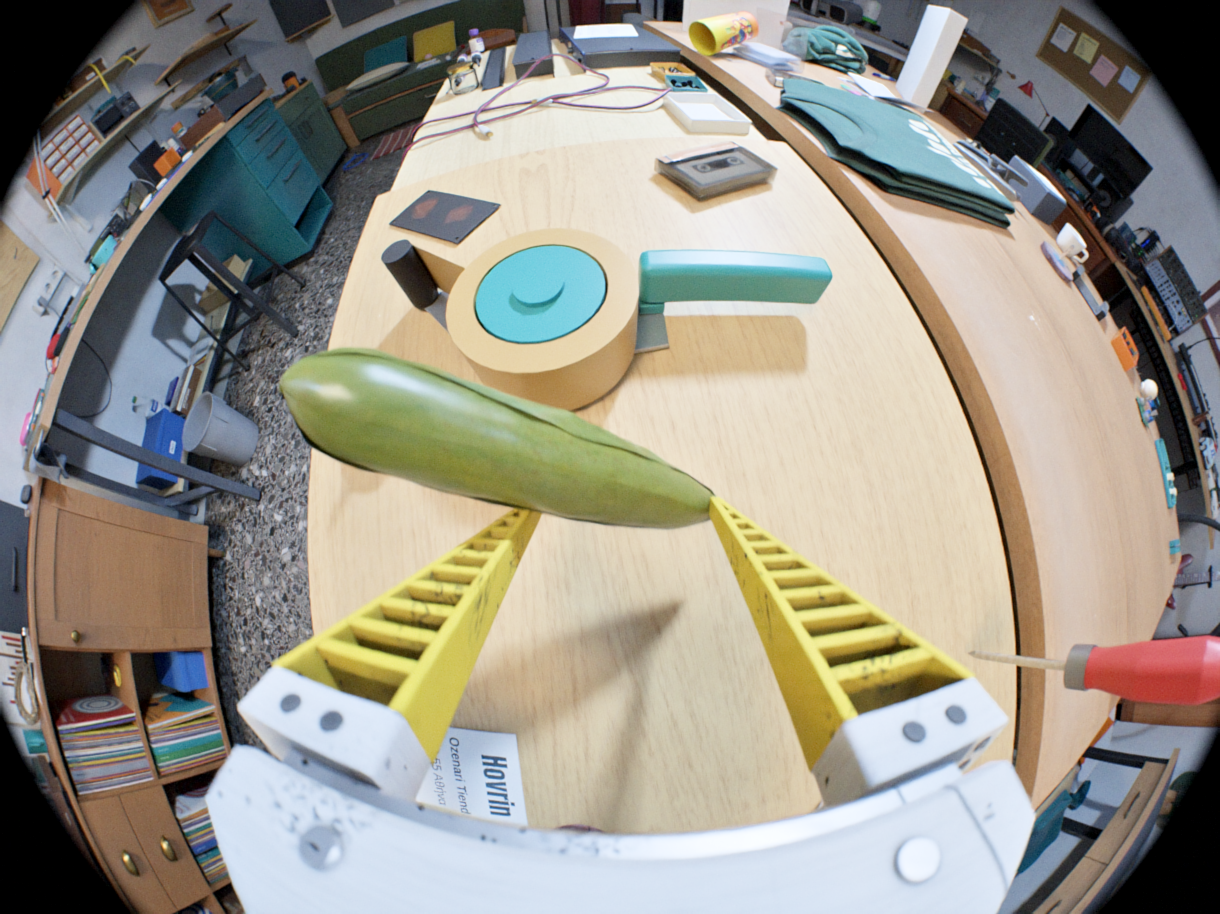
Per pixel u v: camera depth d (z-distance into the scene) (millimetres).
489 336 175
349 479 212
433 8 1268
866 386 225
